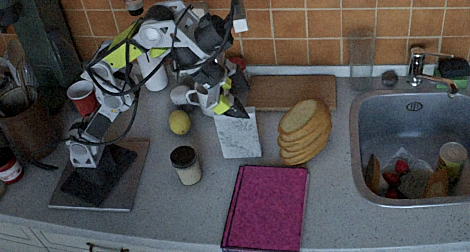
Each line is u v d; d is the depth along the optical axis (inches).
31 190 33.55
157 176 36.80
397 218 33.57
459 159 42.42
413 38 49.07
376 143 49.64
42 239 33.85
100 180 34.26
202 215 33.42
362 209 34.47
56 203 32.33
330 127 40.89
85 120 33.45
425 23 48.05
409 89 48.41
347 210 34.40
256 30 48.20
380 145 49.40
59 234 32.99
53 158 37.36
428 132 50.44
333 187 36.60
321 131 39.78
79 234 31.21
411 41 49.25
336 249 31.07
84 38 48.61
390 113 49.02
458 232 32.03
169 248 31.46
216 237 31.60
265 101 45.96
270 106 45.27
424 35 48.86
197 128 42.71
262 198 34.81
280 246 30.71
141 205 33.75
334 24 47.93
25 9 40.44
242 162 38.96
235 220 32.68
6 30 48.00
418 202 34.88
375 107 48.25
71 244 33.86
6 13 37.24
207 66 30.27
